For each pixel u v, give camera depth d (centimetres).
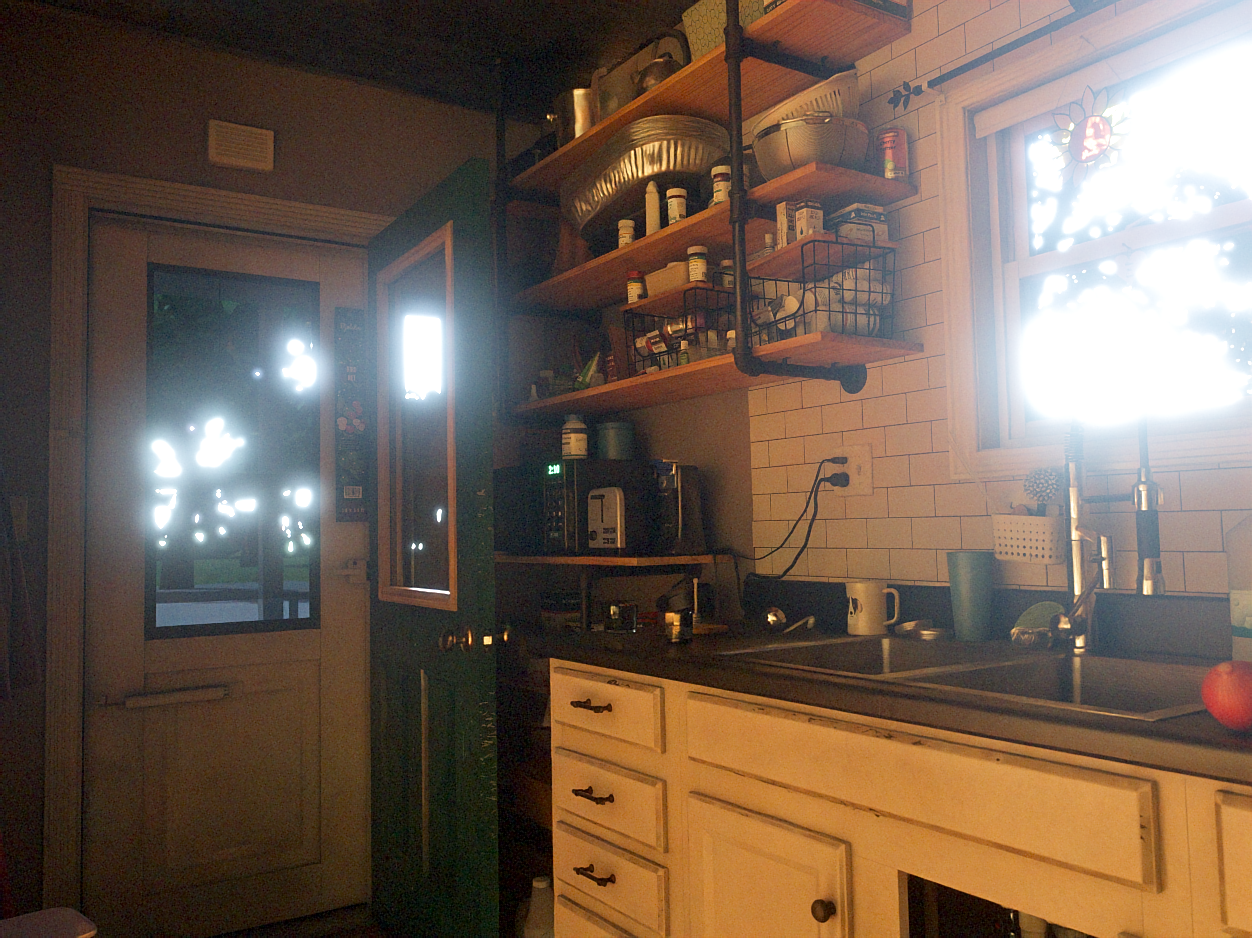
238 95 297.8
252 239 308.9
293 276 315.3
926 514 211.4
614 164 255.6
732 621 247.4
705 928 170.0
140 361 290.1
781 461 248.4
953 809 128.5
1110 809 111.3
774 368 214.3
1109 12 179.6
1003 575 195.7
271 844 301.8
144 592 287.0
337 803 312.6
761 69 232.1
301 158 306.8
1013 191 207.5
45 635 262.7
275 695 305.4
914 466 214.2
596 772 198.9
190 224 292.7
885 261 213.5
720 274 269.7
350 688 317.0
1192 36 168.5
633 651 188.6
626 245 253.3
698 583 253.9
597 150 259.6
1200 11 167.2
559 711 211.3
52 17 272.5
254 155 294.6
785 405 247.5
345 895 312.2
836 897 145.1
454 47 300.4
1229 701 103.3
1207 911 104.5
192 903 288.7
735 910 164.9
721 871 168.0
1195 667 152.5
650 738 183.9
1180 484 168.0
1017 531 188.7
